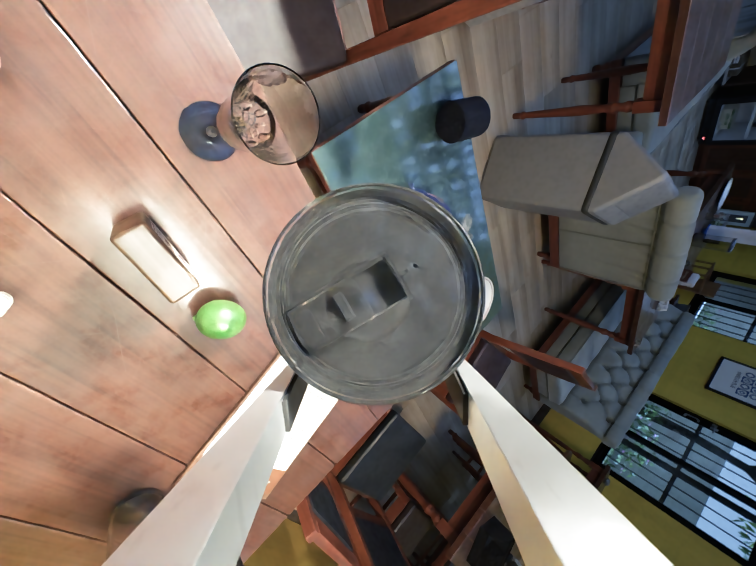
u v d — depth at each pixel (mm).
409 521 1760
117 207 350
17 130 291
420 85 877
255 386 522
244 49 620
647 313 2427
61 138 308
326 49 710
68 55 294
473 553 1585
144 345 410
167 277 339
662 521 2978
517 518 73
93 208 339
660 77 1309
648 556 55
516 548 2268
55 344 356
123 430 428
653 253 1871
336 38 716
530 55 1809
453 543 1492
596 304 3154
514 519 75
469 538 1521
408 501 1774
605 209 1412
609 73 1851
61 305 348
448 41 1446
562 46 1958
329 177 803
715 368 3670
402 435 1578
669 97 1284
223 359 481
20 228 311
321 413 634
